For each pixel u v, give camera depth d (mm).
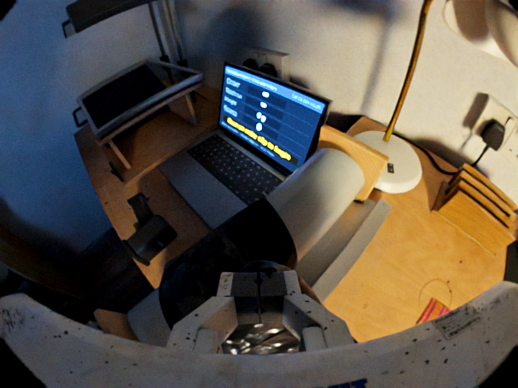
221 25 585
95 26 567
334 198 239
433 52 273
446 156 388
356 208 330
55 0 313
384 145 375
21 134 549
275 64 531
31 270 618
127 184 554
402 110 409
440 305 214
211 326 60
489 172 312
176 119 714
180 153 610
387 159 250
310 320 59
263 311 75
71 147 803
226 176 547
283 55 510
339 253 281
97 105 665
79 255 1102
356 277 266
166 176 560
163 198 534
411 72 263
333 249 292
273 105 478
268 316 75
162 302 167
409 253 276
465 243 267
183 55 614
